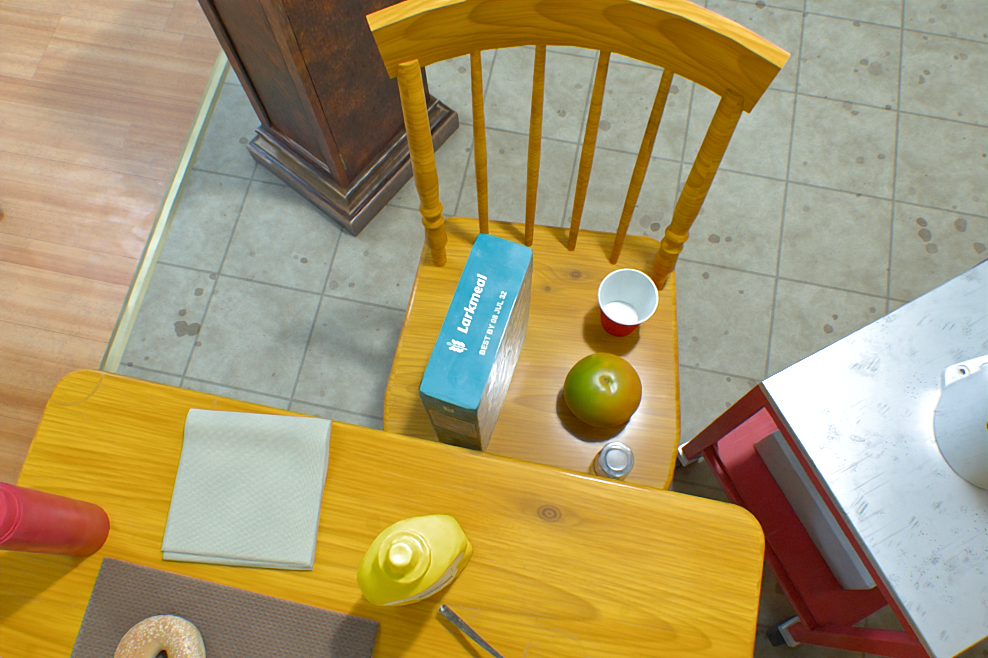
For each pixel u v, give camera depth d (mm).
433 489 790
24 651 749
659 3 792
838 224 1680
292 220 1708
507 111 1782
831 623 1227
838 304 1623
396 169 1674
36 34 1878
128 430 815
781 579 1266
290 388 1591
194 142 1770
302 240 1693
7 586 768
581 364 1048
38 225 1717
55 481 799
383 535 629
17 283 1675
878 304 1622
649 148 966
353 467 798
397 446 804
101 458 806
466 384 823
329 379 1595
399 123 1621
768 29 1839
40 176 1755
